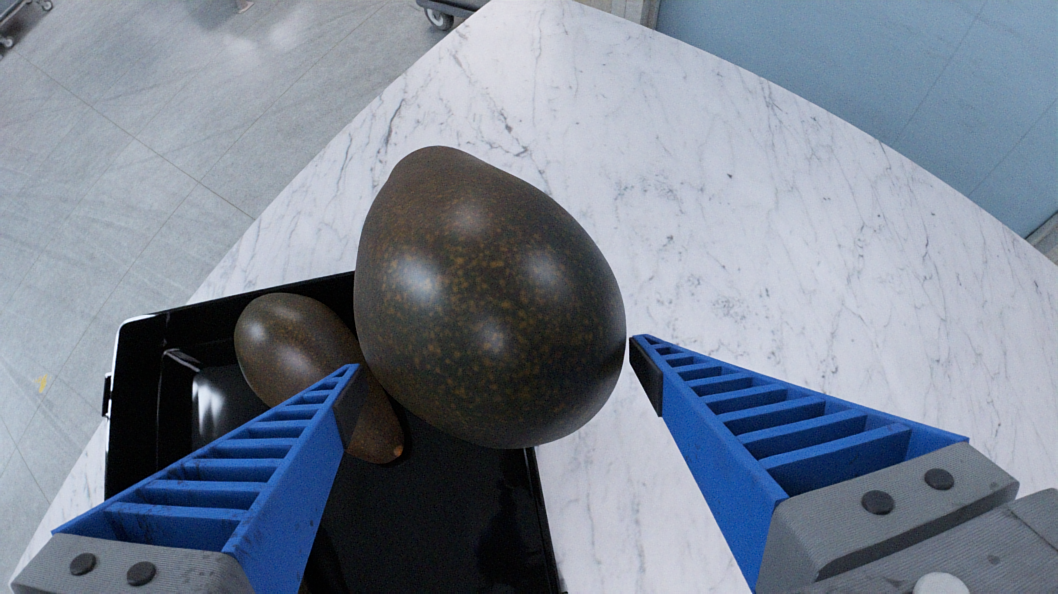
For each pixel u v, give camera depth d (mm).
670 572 451
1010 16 521
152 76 1944
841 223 611
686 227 614
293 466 79
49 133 1874
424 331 100
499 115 704
